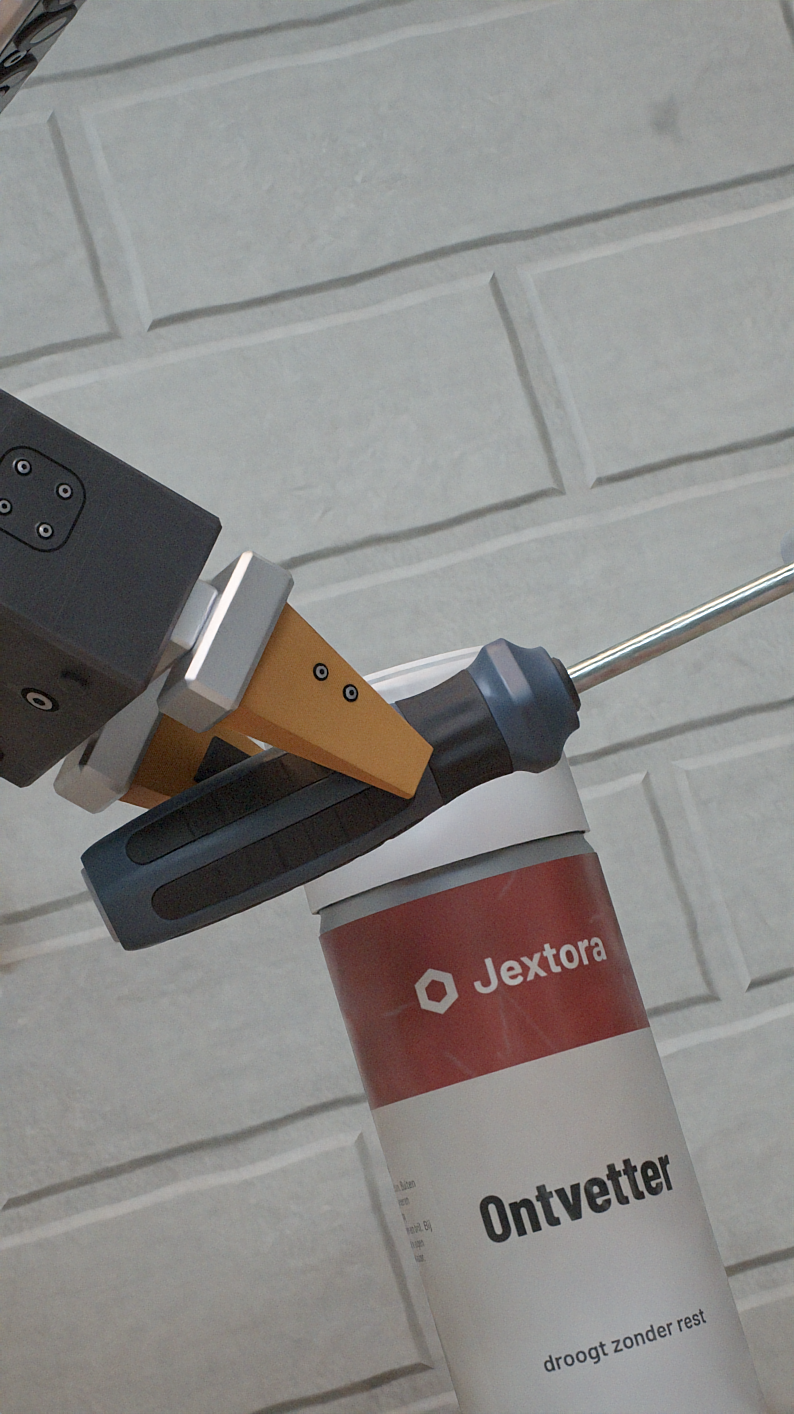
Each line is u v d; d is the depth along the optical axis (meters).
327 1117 1.057
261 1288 1.047
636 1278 0.826
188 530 0.750
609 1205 0.827
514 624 1.084
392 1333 1.053
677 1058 1.077
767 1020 1.084
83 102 1.079
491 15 1.105
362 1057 0.851
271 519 1.075
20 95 1.076
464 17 1.104
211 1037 1.053
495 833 0.832
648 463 1.098
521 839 0.834
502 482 1.089
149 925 0.777
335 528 1.078
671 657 1.092
